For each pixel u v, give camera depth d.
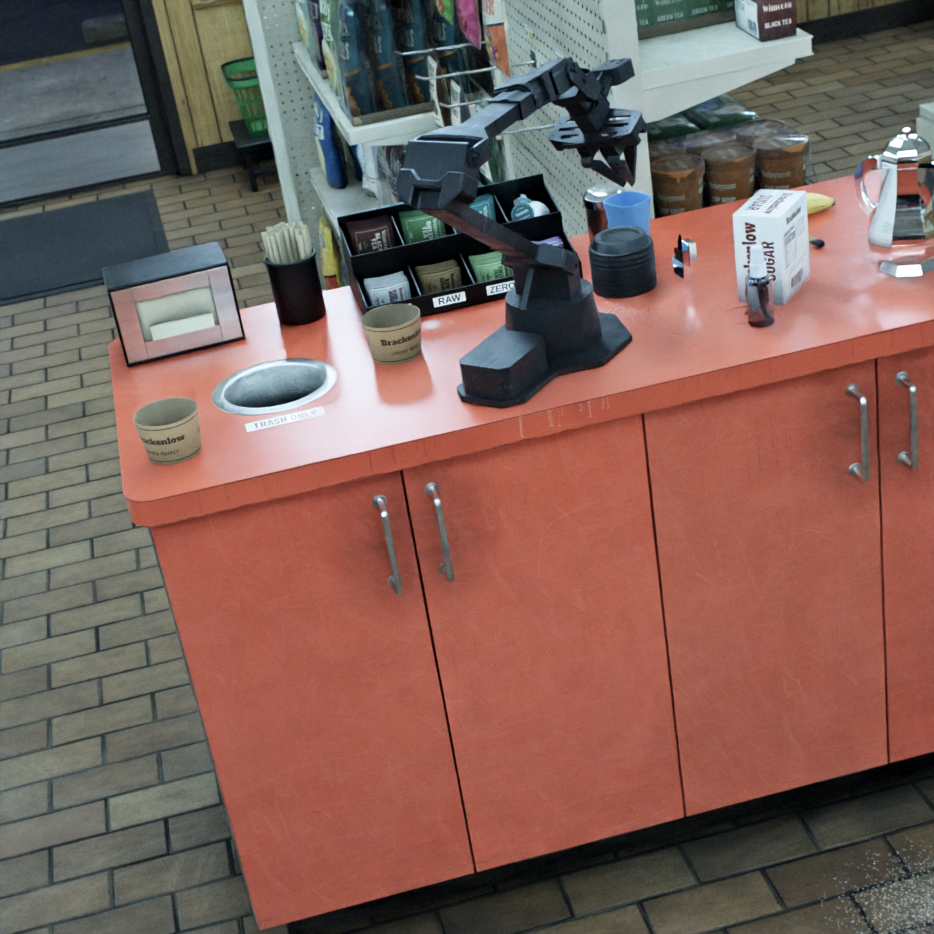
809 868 2.638
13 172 6.303
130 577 3.758
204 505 2.187
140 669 3.420
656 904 2.616
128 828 2.972
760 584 2.463
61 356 4.976
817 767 2.642
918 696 2.623
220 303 2.562
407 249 2.620
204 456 2.257
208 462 2.239
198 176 6.375
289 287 2.583
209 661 2.316
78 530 3.992
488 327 2.503
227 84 5.980
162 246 5.709
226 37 6.209
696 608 2.457
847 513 2.441
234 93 6.146
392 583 2.315
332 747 2.424
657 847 2.730
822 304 2.400
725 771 2.605
